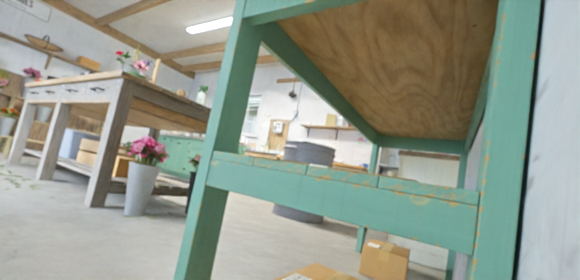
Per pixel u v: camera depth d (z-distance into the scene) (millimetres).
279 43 822
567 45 249
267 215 2751
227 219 2127
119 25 5052
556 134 248
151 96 1889
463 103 1121
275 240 1742
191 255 603
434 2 601
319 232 2357
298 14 598
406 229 375
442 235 351
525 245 297
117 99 1704
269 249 1503
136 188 1633
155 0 3799
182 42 5253
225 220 2071
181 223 1702
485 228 328
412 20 674
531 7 345
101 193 1685
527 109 328
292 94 4993
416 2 612
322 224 2881
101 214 1543
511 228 315
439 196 362
